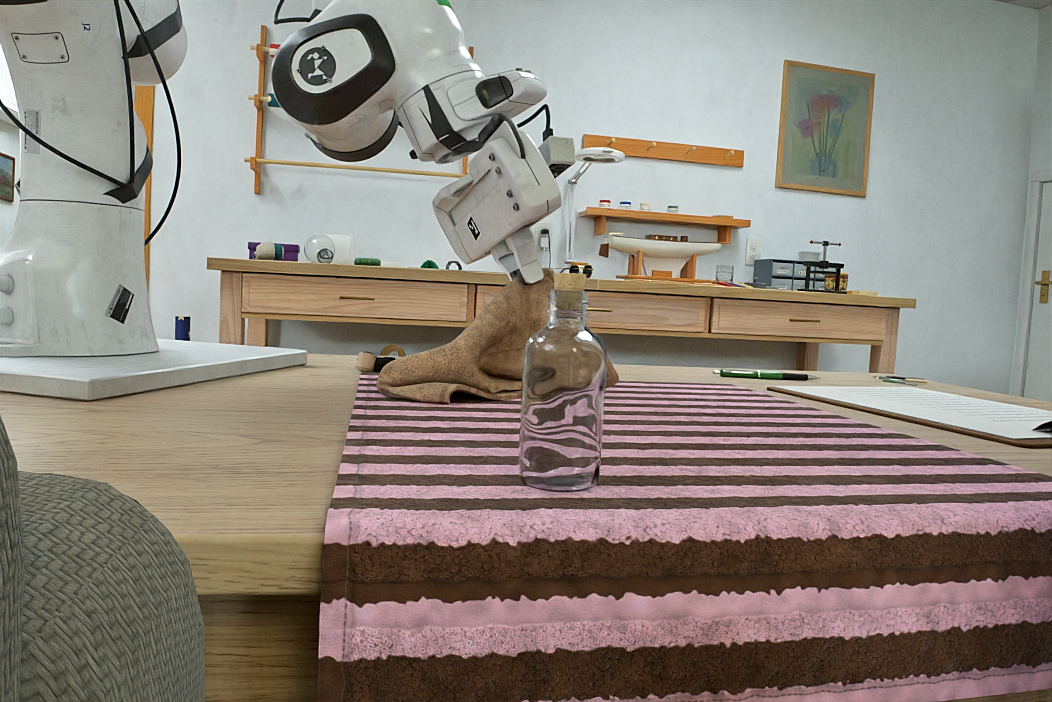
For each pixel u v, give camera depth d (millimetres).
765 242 3132
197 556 267
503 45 2853
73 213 651
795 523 312
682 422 552
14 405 492
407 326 2876
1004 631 323
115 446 395
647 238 2824
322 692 265
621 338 3046
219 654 310
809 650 303
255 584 271
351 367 832
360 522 280
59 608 120
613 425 524
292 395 608
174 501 305
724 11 3010
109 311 672
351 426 469
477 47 2835
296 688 318
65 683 109
